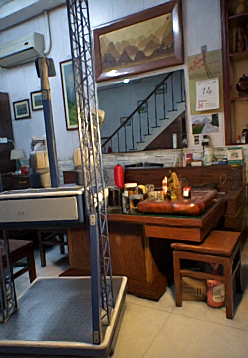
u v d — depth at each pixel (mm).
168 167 3004
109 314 1329
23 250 1854
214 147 2957
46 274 2287
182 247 1614
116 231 1933
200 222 1534
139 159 3416
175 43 2990
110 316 1296
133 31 3220
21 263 1950
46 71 1401
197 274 1598
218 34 2793
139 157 3412
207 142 2901
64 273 2167
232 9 2942
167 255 2109
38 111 4130
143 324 1550
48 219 1237
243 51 2703
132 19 3184
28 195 1237
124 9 3247
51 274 2280
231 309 1522
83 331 1243
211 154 2826
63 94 3832
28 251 1880
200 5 2838
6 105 4351
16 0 3712
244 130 2894
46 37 3867
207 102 2897
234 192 2443
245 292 1790
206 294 1683
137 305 1739
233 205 2215
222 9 2736
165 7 2979
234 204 2221
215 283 1621
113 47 3374
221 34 2764
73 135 3869
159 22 3058
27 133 4305
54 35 3794
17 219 1260
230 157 2686
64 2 3617
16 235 2582
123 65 3341
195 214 1577
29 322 1341
